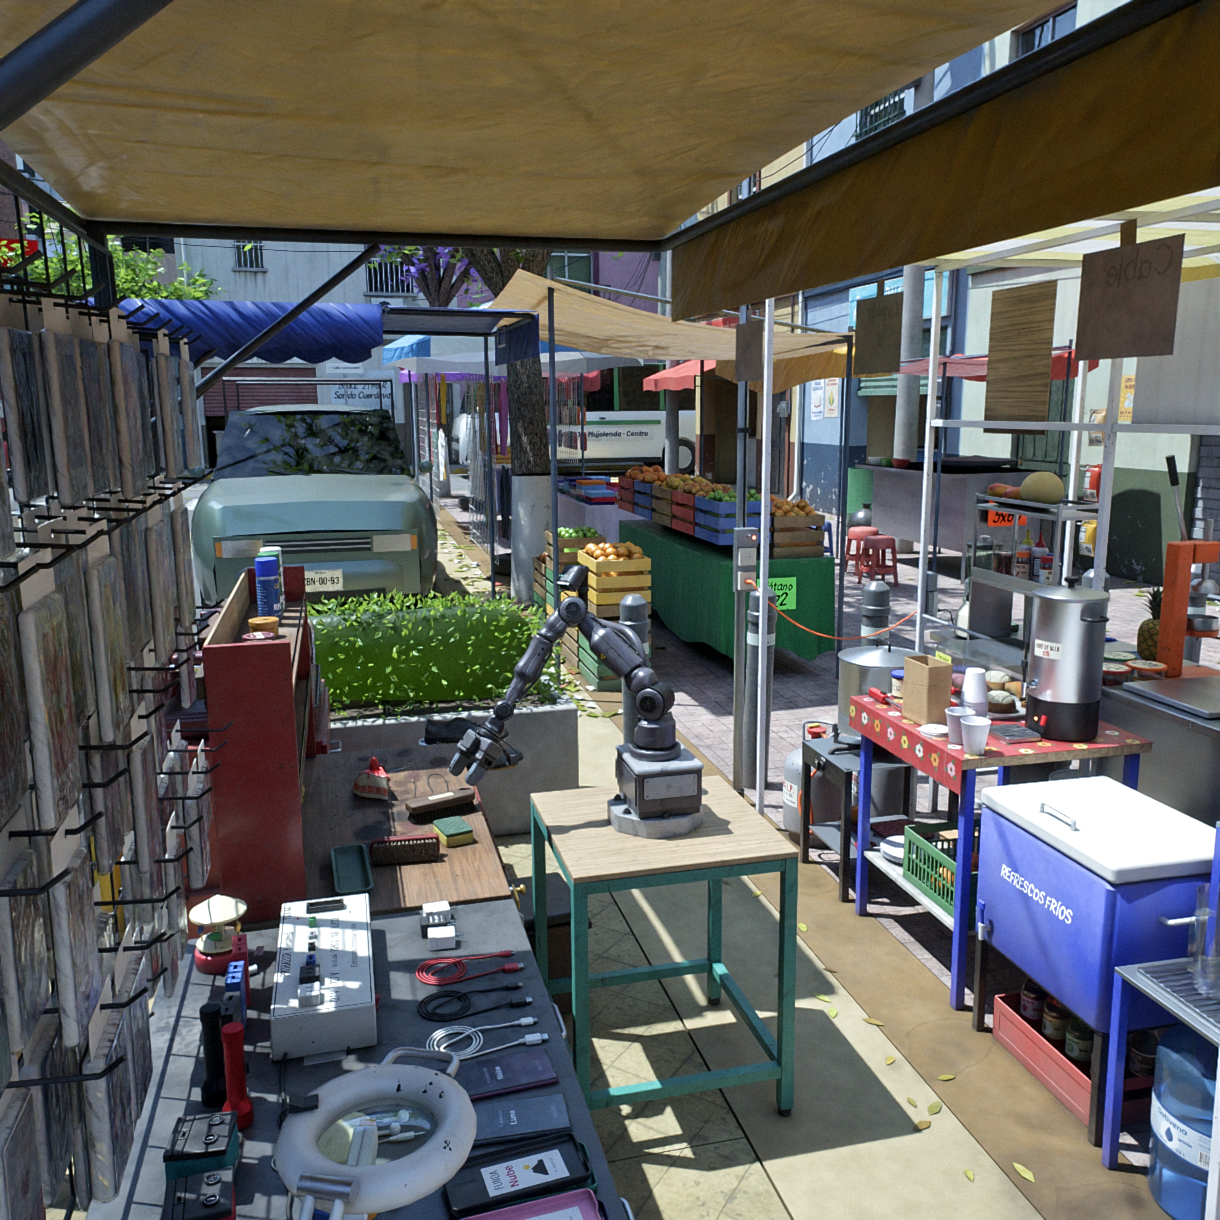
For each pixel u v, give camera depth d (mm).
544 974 3000
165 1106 1506
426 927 1953
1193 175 776
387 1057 956
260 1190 1345
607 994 3217
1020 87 959
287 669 1996
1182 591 3606
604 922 3656
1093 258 883
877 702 3513
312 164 1399
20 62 383
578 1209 1287
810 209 1376
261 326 2822
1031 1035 2829
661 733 2639
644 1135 2608
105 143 1319
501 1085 1524
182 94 1105
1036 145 941
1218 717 3117
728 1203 2392
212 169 1431
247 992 1739
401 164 1390
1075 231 3550
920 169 1121
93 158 1389
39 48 383
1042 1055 2793
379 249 1808
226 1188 1250
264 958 1894
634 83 1068
